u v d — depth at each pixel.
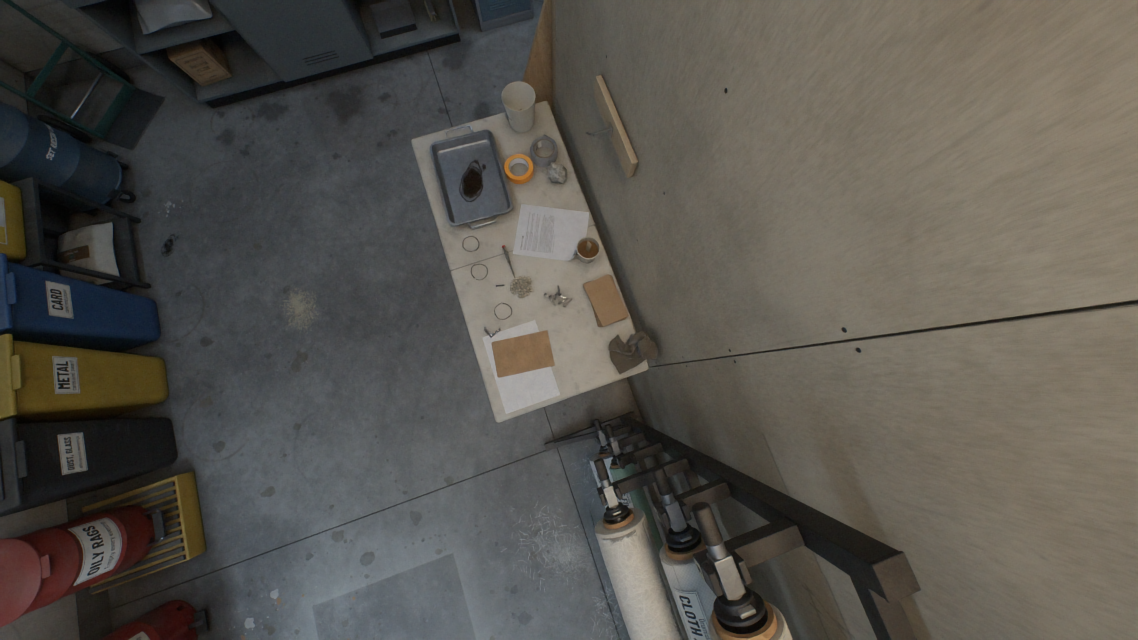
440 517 1.908
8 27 1.996
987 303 0.320
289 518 1.895
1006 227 0.291
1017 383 0.318
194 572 1.842
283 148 2.277
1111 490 0.282
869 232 0.402
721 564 0.487
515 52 2.433
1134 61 0.213
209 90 2.210
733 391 0.842
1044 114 0.253
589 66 1.048
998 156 0.282
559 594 1.851
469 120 2.334
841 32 0.363
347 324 2.084
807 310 0.532
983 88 0.278
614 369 1.328
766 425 0.749
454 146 1.472
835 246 0.450
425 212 2.215
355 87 2.365
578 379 1.320
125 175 2.227
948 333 0.359
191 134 2.284
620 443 1.400
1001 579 0.387
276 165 2.256
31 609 1.383
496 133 1.495
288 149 2.277
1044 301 0.284
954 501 0.409
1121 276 0.244
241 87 2.217
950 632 0.473
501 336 1.343
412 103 2.350
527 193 1.449
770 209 0.537
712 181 0.654
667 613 0.835
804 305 0.534
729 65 0.523
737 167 0.577
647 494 1.945
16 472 1.345
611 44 0.865
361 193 2.231
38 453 1.426
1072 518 0.312
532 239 1.413
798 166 0.465
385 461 1.953
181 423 1.971
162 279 2.113
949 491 0.411
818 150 0.430
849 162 0.399
